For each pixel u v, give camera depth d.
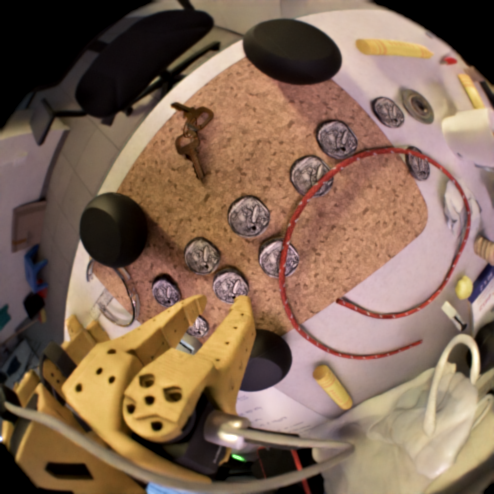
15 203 0.461
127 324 0.153
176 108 0.080
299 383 0.186
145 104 0.594
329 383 0.161
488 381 0.154
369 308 0.141
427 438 0.091
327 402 0.203
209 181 0.106
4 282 0.628
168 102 0.082
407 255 0.119
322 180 0.093
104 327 0.181
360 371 0.175
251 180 0.104
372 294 0.135
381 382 0.184
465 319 0.139
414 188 0.093
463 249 0.108
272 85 0.074
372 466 0.141
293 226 0.107
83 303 0.169
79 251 0.138
